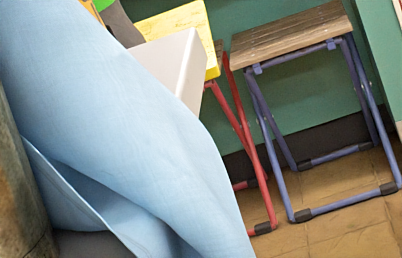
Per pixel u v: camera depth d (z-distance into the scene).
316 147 2.350
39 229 0.327
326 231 1.964
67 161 0.353
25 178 0.324
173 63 0.552
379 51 1.934
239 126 2.117
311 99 2.281
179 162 0.354
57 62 0.344
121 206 0.363
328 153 2.348
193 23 0.941
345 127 2.334
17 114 0.352
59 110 0.343
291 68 2.254
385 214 1.945
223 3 2.199
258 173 2.081
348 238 1.904
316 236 1.959
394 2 1.893
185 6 1.037
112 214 0.359
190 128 0.399
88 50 0.352
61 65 0.344
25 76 0.344
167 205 0.342
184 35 0.611
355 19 2.217
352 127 2.334
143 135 0.347
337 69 2.257
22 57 0.343
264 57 1.928
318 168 2.282
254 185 2.307
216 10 2.204
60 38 0.348
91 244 0.344
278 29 2.076
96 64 0.351
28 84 0.345
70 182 0.398
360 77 2.097
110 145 0.342
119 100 0.349
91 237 0.350
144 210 0.353
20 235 0.315
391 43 1.928
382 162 2.189
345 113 2.295
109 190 0.385
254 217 2.147
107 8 0.856
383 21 1.913
